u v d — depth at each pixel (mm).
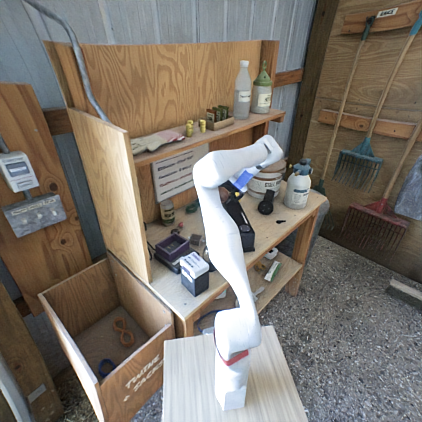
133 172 817
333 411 1525
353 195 2311
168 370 880
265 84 1413
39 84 1024
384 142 2012
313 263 2395
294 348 1772
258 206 1460
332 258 2453
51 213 1085
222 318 657
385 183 2111
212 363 899
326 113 2149
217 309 1589
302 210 1516
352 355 1755
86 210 1331
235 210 1317
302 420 792
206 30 1445
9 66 962
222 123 1267
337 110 2141
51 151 1049
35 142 1004
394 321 1966
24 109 951
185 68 1202
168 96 1192
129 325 1345
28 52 983
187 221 1411
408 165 1972
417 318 2002
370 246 2386
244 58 1445
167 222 1358
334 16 1954
